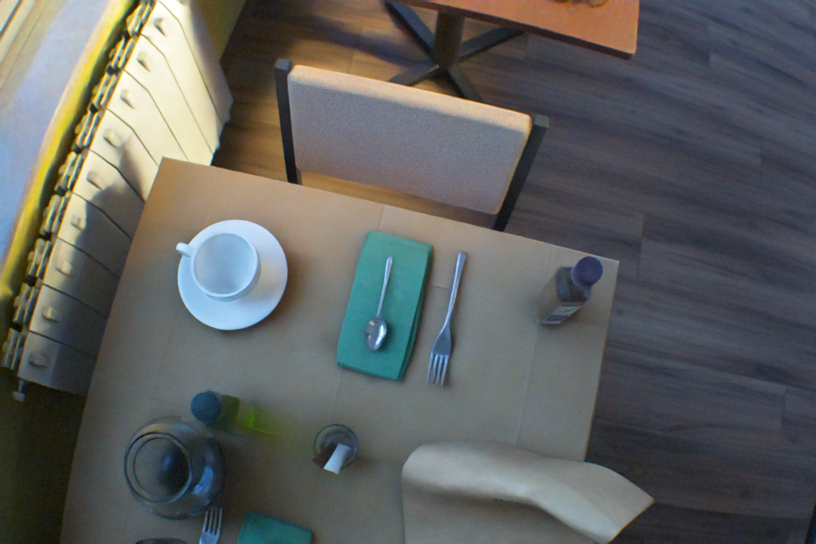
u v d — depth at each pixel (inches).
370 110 38.49
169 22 46.49
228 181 39.62
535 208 71.81
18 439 44.63
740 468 65.57
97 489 34.73
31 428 46.77
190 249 35.71
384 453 36.13
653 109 75.72
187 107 54.43
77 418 55.63
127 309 37.44
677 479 65.15
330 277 38.42
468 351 37.71
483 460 31.46
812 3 83.57
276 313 37.78
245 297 37.52
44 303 39.52
